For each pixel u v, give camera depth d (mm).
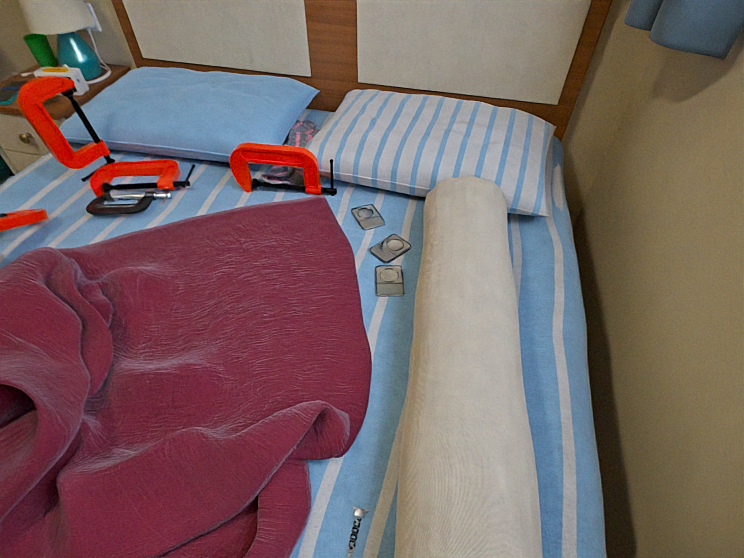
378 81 1382
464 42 1242
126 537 597
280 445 637
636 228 1078
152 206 1125
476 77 1302
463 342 672
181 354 807
